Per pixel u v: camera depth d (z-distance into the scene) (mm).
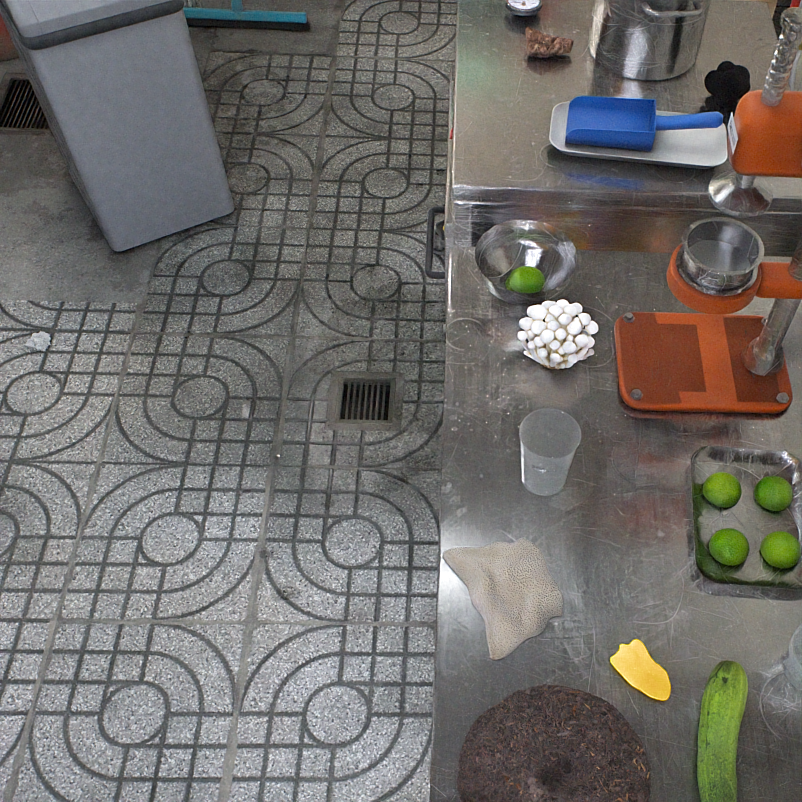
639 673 1044
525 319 1228
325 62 2998
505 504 1155
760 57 1575
